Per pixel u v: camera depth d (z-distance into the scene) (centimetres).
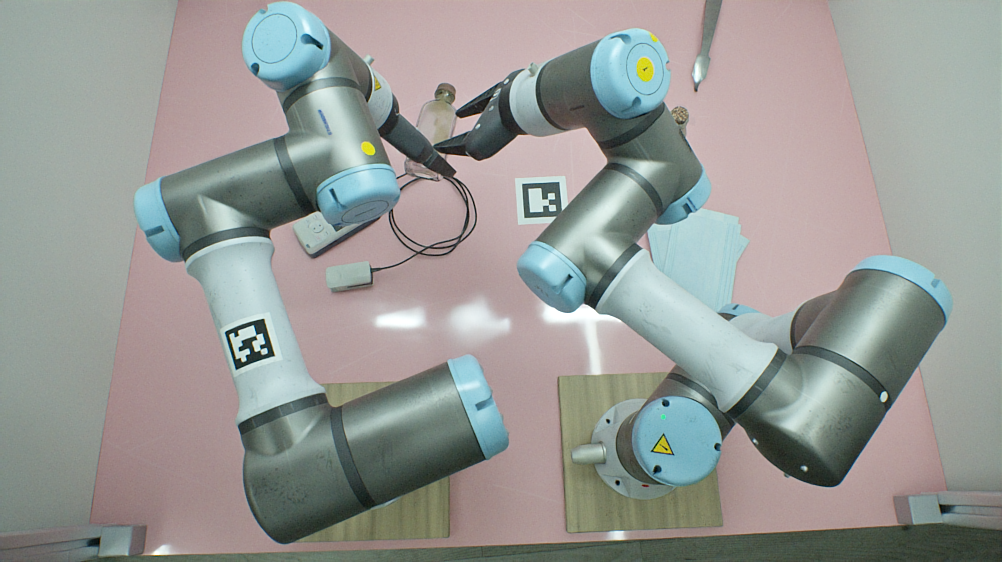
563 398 82.5
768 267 90.3
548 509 79.4
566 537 78.4
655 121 46.9
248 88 99.4
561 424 81.5
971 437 75.9
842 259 90.8
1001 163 69.9
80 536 70.9
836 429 39.4
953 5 76.3
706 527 78.8
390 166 45.5
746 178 94.9
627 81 43.1
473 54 101.8
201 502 79.3
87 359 79.3
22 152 69.0
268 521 38.0
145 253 90.2
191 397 83.6
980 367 74.2
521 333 86.8
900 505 78.4
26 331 68.9
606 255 45.3
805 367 42.1
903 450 82.0
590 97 45.3
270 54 43.2
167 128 97.0
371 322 87.2
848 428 39.5
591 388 82.9
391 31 103.2
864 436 40.2
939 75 79.5
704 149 96.5
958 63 76.0
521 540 78.2
